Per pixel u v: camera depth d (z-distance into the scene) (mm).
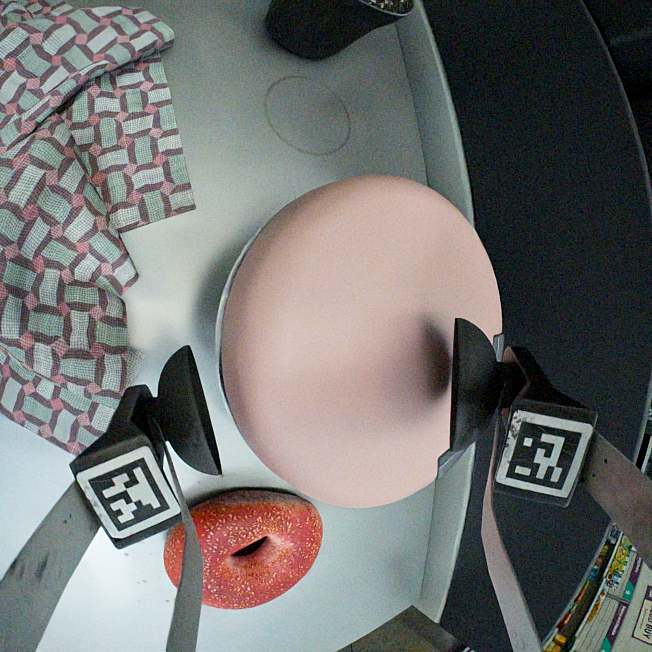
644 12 63
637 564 2455
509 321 180
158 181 123
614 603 2069
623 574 2447
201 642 138
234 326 80
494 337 125
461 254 109
